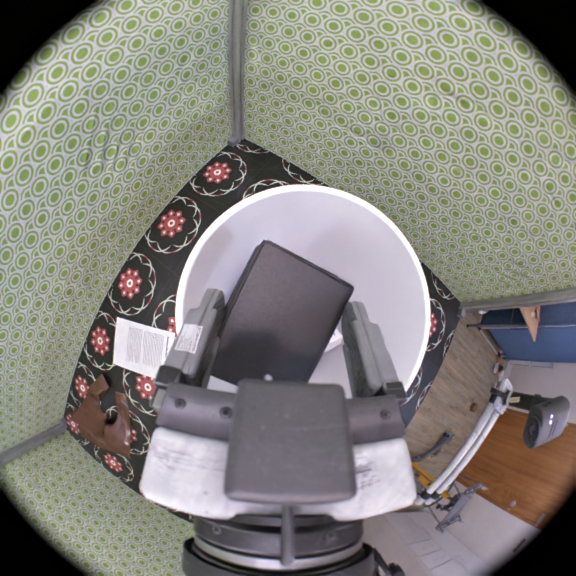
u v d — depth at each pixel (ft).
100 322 1.621
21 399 0.615
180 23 0.390
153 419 1.599
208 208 1.916
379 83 0.818
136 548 0.554
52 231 0.735
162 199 1.733
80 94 0.348
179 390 0.232
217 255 0.873
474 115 0.593
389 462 0.174
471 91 0.473
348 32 0.541
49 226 0.692
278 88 1.223
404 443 0.194
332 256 1.358
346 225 0.985
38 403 0.862
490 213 1.064
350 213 0.884
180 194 1.890
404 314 0.935
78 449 1.230
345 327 0.500
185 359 0.305
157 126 1.047
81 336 1.473
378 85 0.836
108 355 1.599
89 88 0.367
